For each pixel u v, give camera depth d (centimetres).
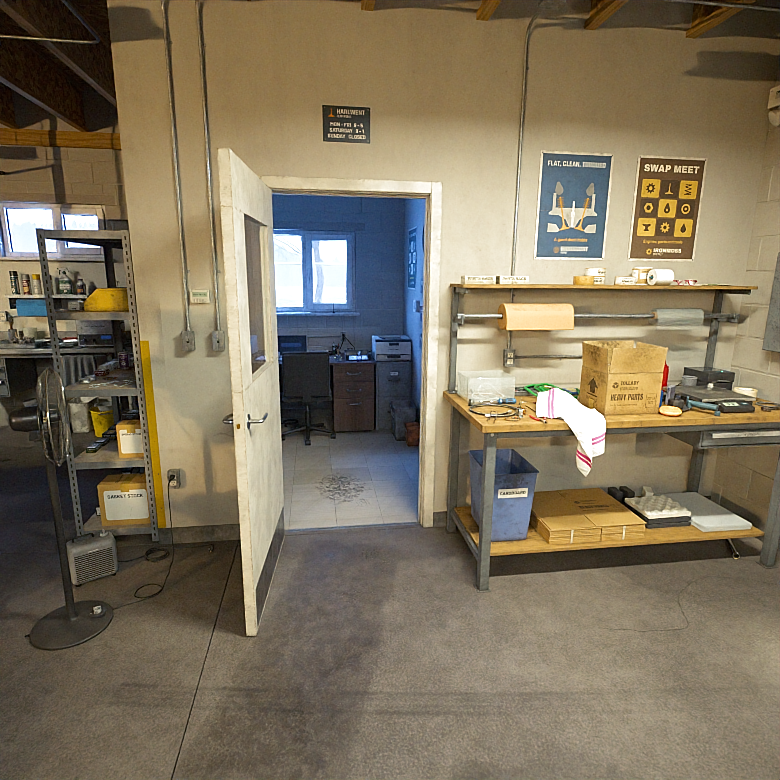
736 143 305.5
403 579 272.5
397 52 267.9
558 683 203.6
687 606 252.2
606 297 314.5
